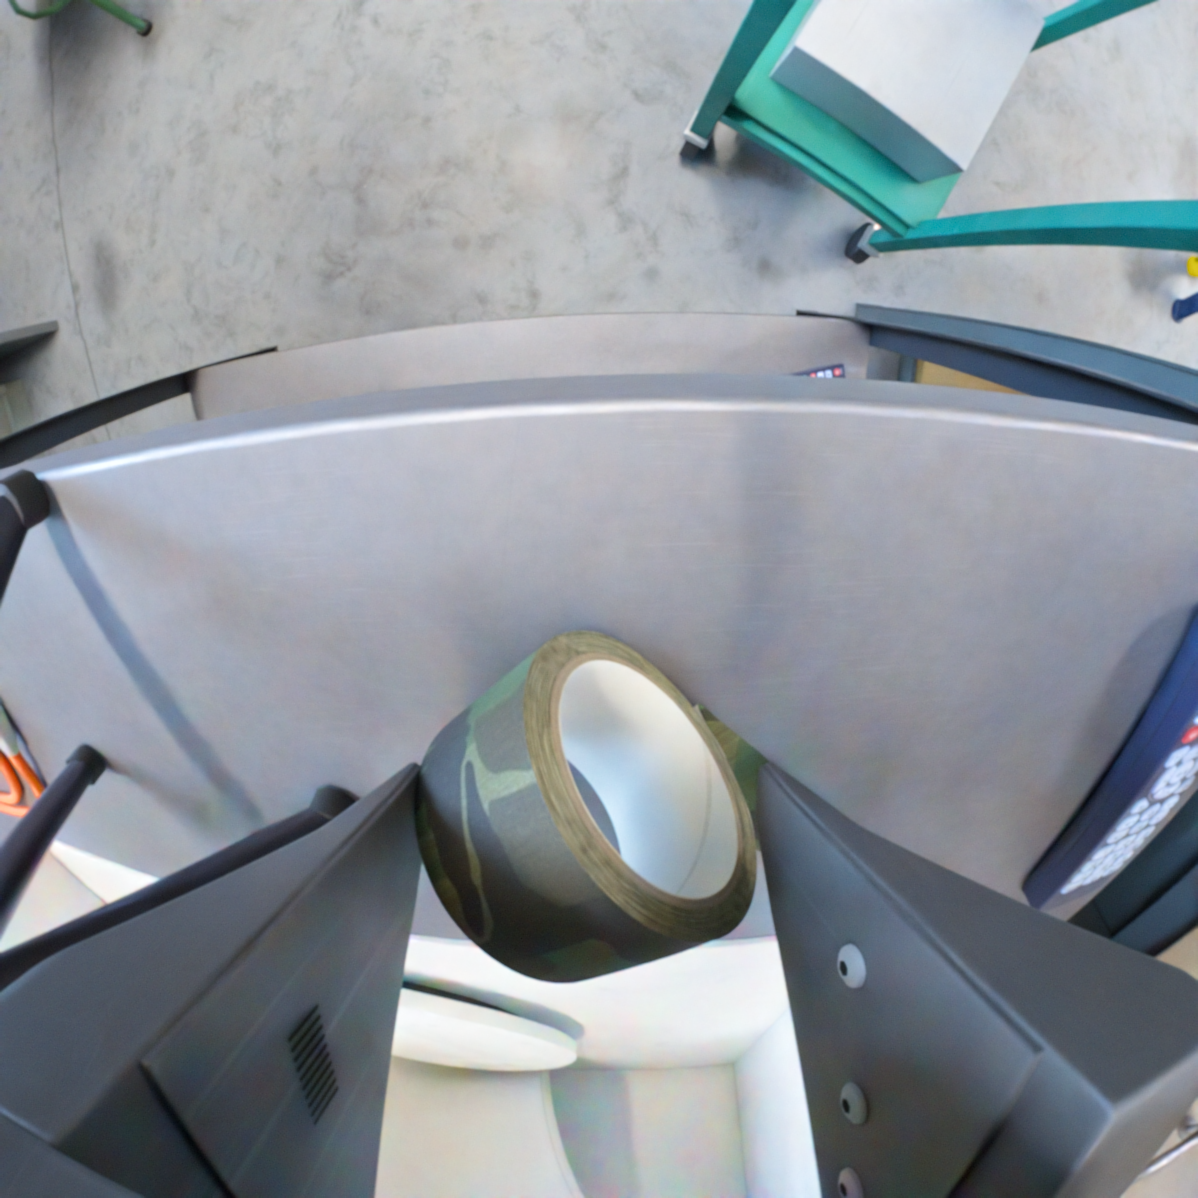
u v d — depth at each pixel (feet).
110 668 0.397
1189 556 0.336
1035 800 0.520
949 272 2.381
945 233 1.502
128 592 0.348
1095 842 0.491
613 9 1.735
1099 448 0.289
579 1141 1.117
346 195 2.179
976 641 0.377
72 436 1.358
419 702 0.402
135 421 2.724
